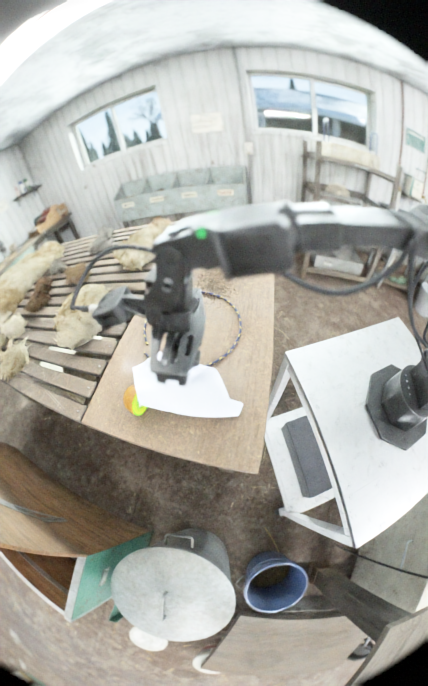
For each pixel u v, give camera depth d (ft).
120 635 1.198
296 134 3.387
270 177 4.868
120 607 0.959
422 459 0.786
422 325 3.991
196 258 0.542
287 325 4.801
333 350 1.472
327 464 1.092
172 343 0.799
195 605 0.960
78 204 6.878
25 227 6.398
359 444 1.031
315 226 0.383
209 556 1.516
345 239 0.385
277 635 0.829
